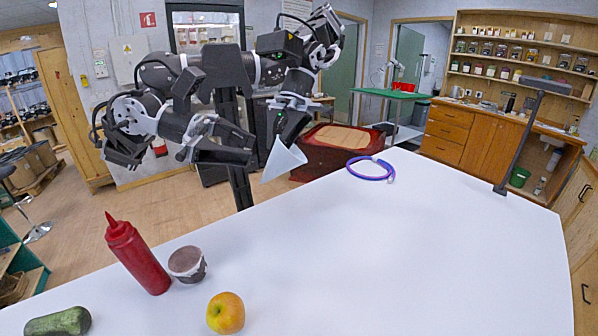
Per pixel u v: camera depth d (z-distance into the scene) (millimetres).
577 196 1043
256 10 2023
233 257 419
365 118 4120
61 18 918
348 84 3860
